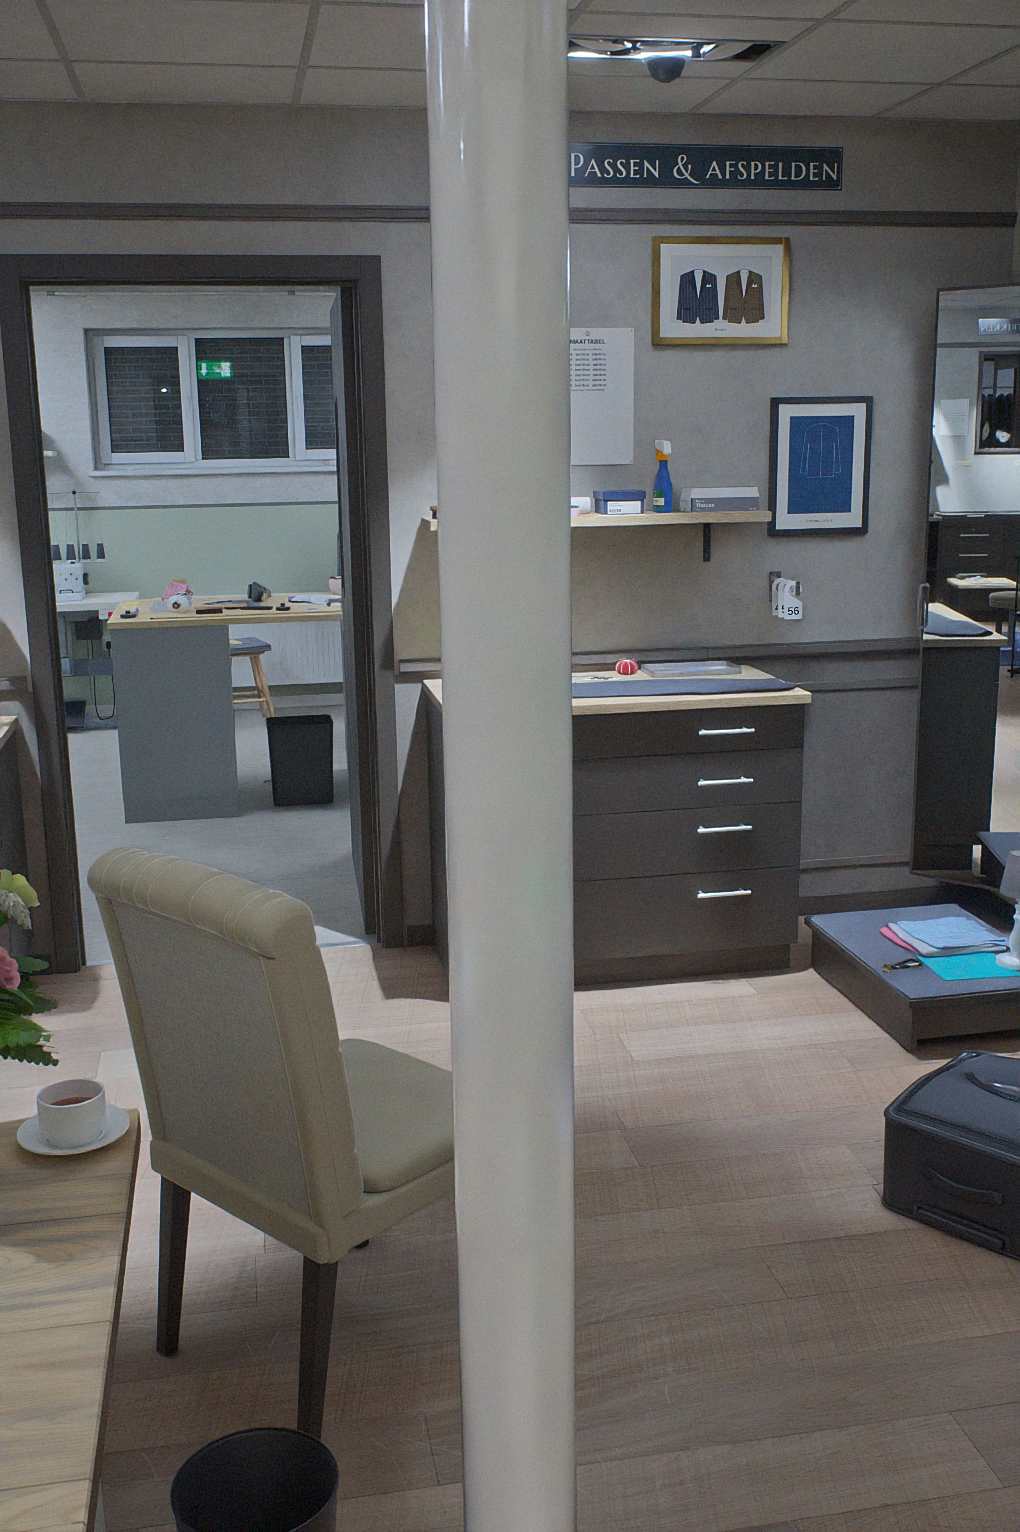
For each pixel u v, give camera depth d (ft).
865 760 16.642
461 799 3.764
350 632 16.500
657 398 15.317
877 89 13.796
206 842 20.311
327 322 28.726
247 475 29.076
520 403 3.500
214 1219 10.565
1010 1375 8.691
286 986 7.376
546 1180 3.972
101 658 28.385
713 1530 7.511
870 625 16.300
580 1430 8.277
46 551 14.660
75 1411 4.624
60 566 27.645
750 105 14.403
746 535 15.814
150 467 29.224
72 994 14.867
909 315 15.618
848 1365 8.809
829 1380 8.674
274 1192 8.131
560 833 3.797
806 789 16.586
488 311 3.450
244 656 27.845
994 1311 9.321
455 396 3.533
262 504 29.248
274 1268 9.934
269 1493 7.007
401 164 14.357
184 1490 6.702
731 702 14.234
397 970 15.381
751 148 14.928
